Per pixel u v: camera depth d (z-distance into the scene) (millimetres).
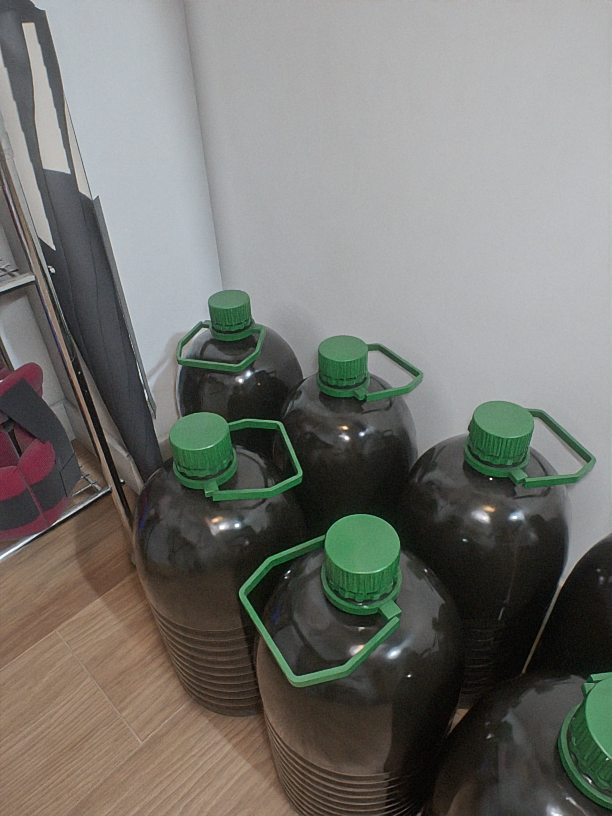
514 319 509
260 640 396
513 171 445
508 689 339
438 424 643
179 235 732
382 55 475
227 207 727
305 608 372
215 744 568
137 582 735
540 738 297
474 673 531
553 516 444
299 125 577
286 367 656
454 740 343
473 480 456
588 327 463
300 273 688
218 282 814
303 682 320
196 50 629
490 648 501
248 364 602
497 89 422
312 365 760
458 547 447
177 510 449
